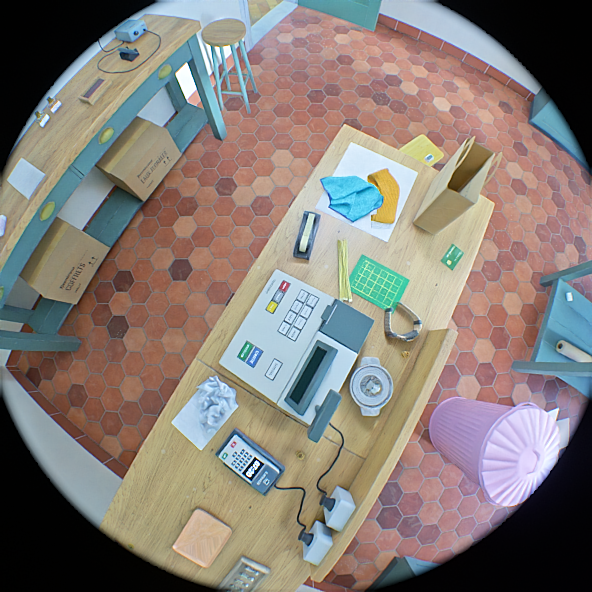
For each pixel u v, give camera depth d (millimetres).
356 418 807
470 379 1706
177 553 708
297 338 783
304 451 786
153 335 1758
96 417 1637
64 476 1158
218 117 1869
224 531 728
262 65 2259
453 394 1686
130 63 1144
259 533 732
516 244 1911
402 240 929
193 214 1942
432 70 2276
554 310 1603
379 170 963
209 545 716
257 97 2173
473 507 1523
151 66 1155
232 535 729
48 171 1014
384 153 1003
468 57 2250
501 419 1092
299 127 2105
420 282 898
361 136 1019
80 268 1504
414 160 999
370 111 2149
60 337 1585
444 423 1485
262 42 2330
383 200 951
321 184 972
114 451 1594
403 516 1525
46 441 1295
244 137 2083
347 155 999
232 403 806
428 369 735
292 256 915
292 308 811
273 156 2045
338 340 757
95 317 1778
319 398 726
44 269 1375
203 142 2073
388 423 779
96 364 1711
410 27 2291
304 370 729
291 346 779
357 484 730
